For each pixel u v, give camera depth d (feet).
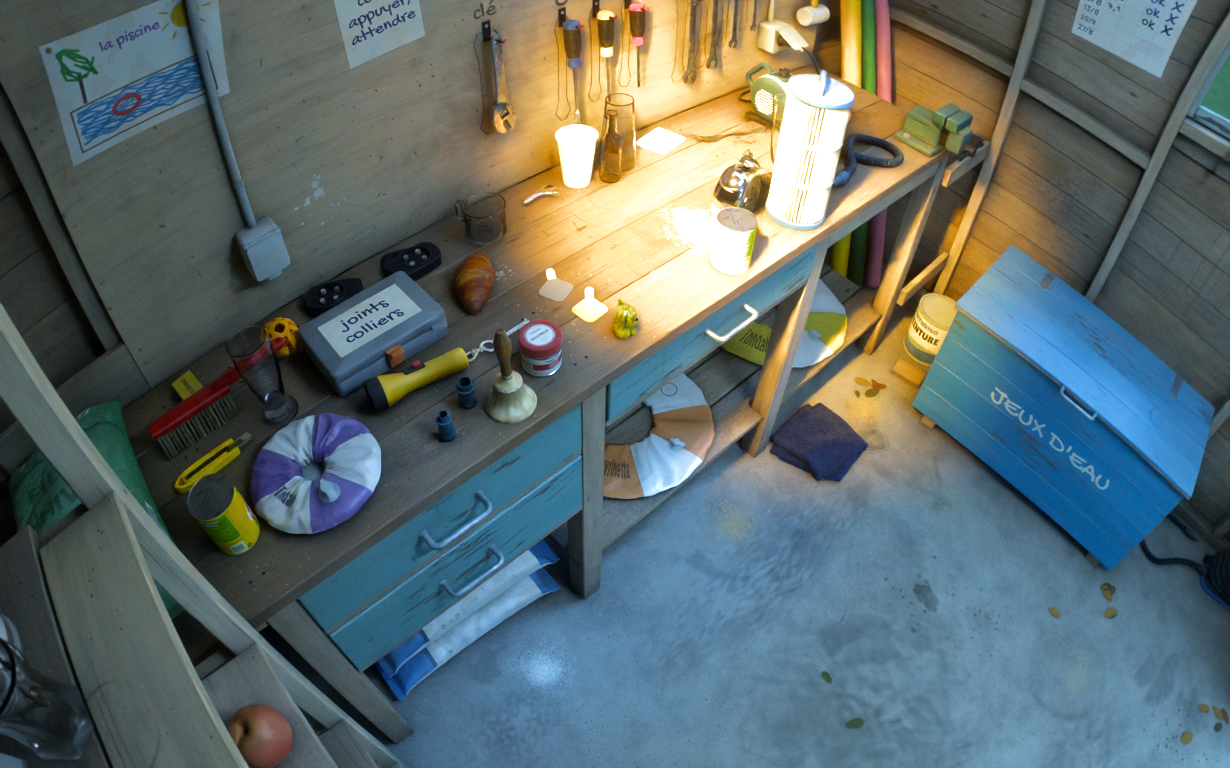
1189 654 5.260
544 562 5.536
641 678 5.515
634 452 6.080
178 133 2.908
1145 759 4.662
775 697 5.398
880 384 7.486
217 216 3.390
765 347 6.876
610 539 5.616
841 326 7.089
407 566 3.608
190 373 3.658
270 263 3.628
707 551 6.244
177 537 3.084
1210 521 6.063
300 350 3.869
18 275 2.742
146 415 3.555
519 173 4.831
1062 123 5.618
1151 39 4.320
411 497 3.277
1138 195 5.184
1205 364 5.441
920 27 6.161
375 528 3.168
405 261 4.269
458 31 3.726
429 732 5.184
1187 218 4.931
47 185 2.514
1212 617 5.487
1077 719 5.026
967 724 5.138
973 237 7.333
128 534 1.647
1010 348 5.747
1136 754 4.708
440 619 5.154
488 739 5.171
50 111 2.265
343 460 3.281
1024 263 6.404
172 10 2.436
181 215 3.212
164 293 3.405
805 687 5.444
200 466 3.291
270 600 2.915
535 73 4.336
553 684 5.475
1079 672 5.318
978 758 4.932
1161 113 4.623
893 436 7.053
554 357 3.671
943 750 5.014
